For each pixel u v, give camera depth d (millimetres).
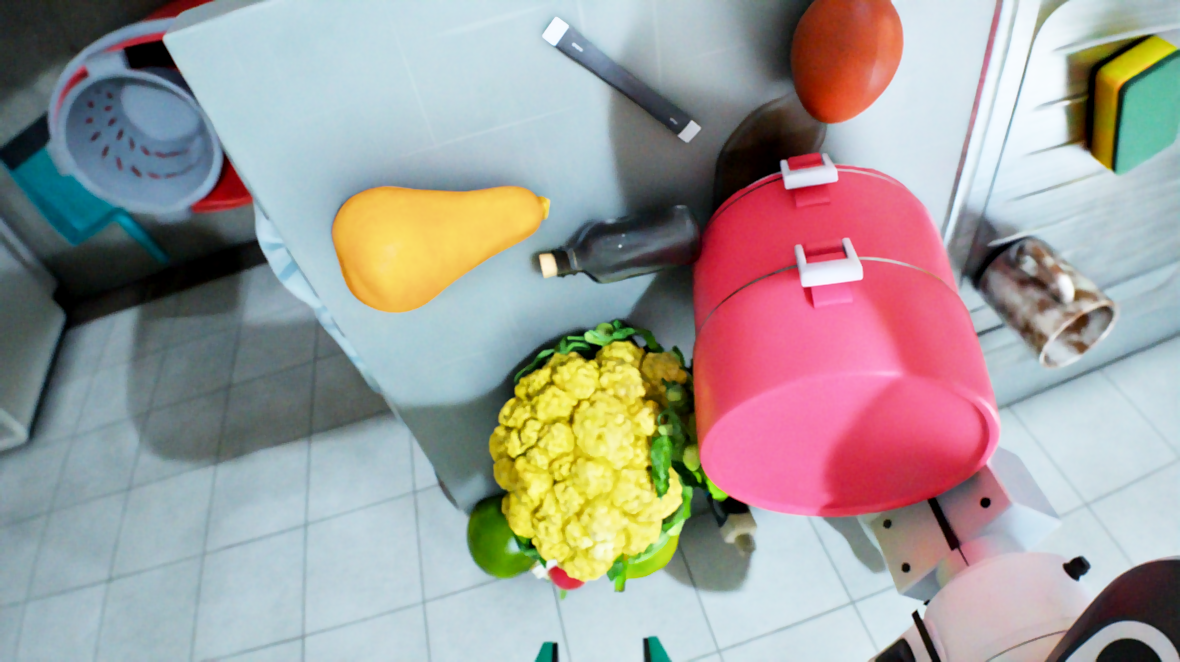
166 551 816
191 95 846
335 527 808
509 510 427
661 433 400
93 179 849
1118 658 207
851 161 435
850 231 339
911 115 421
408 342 444
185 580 783
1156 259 648
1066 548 644
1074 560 300
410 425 505
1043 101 447
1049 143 479
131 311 1201
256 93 305
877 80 324
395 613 719
